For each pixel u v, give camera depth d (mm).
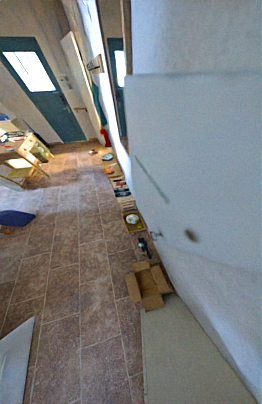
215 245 86
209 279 358
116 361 823
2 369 701
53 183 2215
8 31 1672
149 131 124
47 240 1445
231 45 122
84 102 2437
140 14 233
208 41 140
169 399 399
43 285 1134
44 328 940
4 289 1120
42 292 1097
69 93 2473
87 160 2781
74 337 904
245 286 225
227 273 264
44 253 1340
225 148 53
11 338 791
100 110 1373
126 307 1012
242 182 51
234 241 67
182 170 92
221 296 325
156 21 202
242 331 289
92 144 3417
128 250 1339
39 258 1304
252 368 306
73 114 2863
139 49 278
